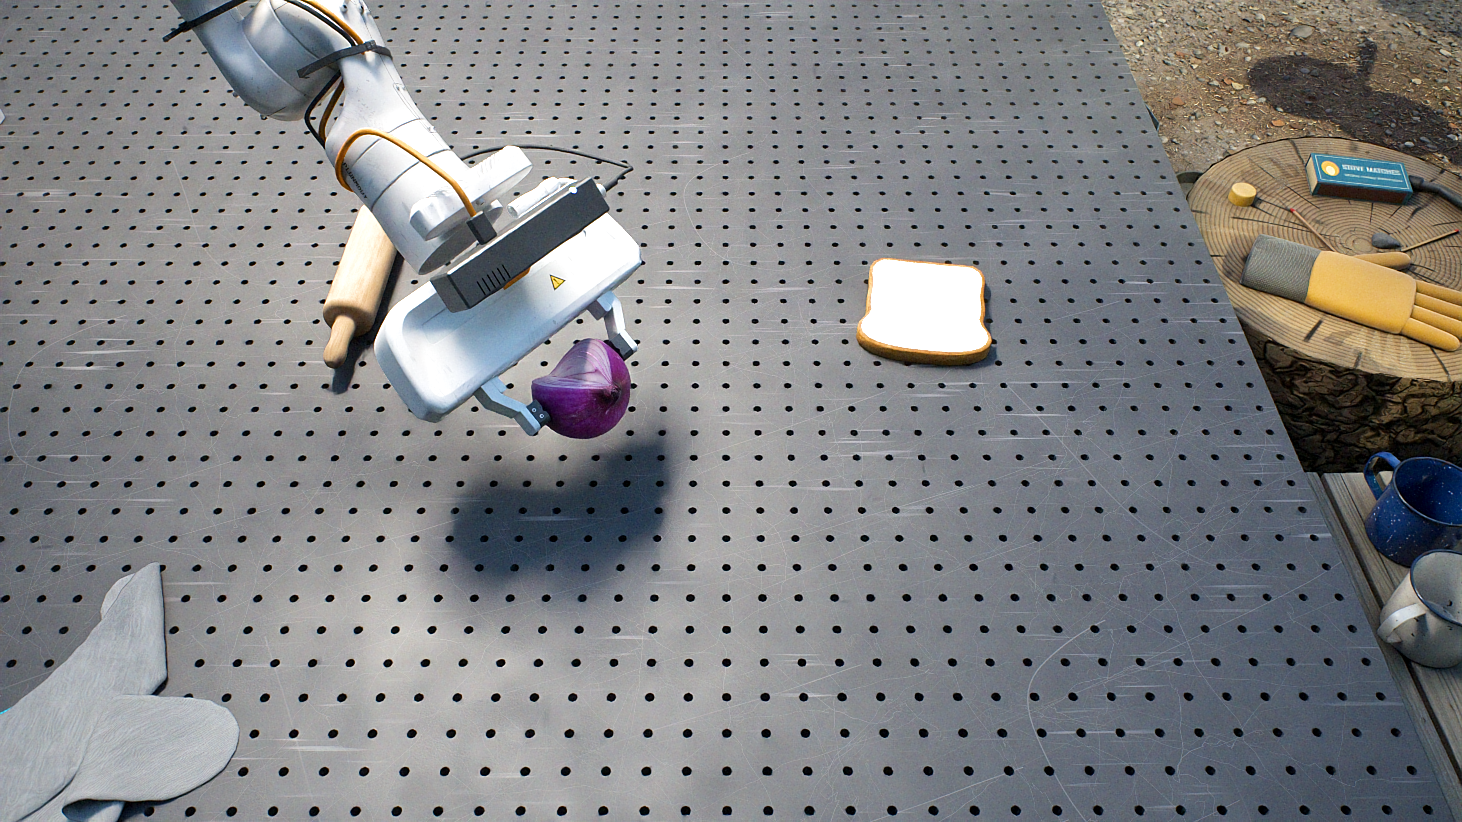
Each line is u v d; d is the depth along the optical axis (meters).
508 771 0.714
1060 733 0.730
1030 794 0.704
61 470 0.874
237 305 0.997
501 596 0.799
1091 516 0.845
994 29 1.301
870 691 0.750
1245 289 1.399
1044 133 1.167
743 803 0.700
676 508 0.850
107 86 1.225
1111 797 0.702
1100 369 0.945
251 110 1.195
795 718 0.737
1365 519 1.230
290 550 0.825
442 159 0.771
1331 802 0.700
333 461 0.880
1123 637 0.777
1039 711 0.740
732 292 1.007
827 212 1.082
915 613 0.789
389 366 0.753
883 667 0.762
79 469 0.875
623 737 0.729
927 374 0.941
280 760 0.719
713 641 0.775
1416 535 1.154
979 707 0.742
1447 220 1.487
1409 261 1.414
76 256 1.040
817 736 0.729
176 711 0.736
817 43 1.282
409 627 0.782
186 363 0.950
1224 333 0.973
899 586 0.804
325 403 0.920
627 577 0.809
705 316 0.987
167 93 1.216
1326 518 1.230
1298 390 1.365
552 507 0.850
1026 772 0.713
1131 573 0.811
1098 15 1.322
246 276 1.022
